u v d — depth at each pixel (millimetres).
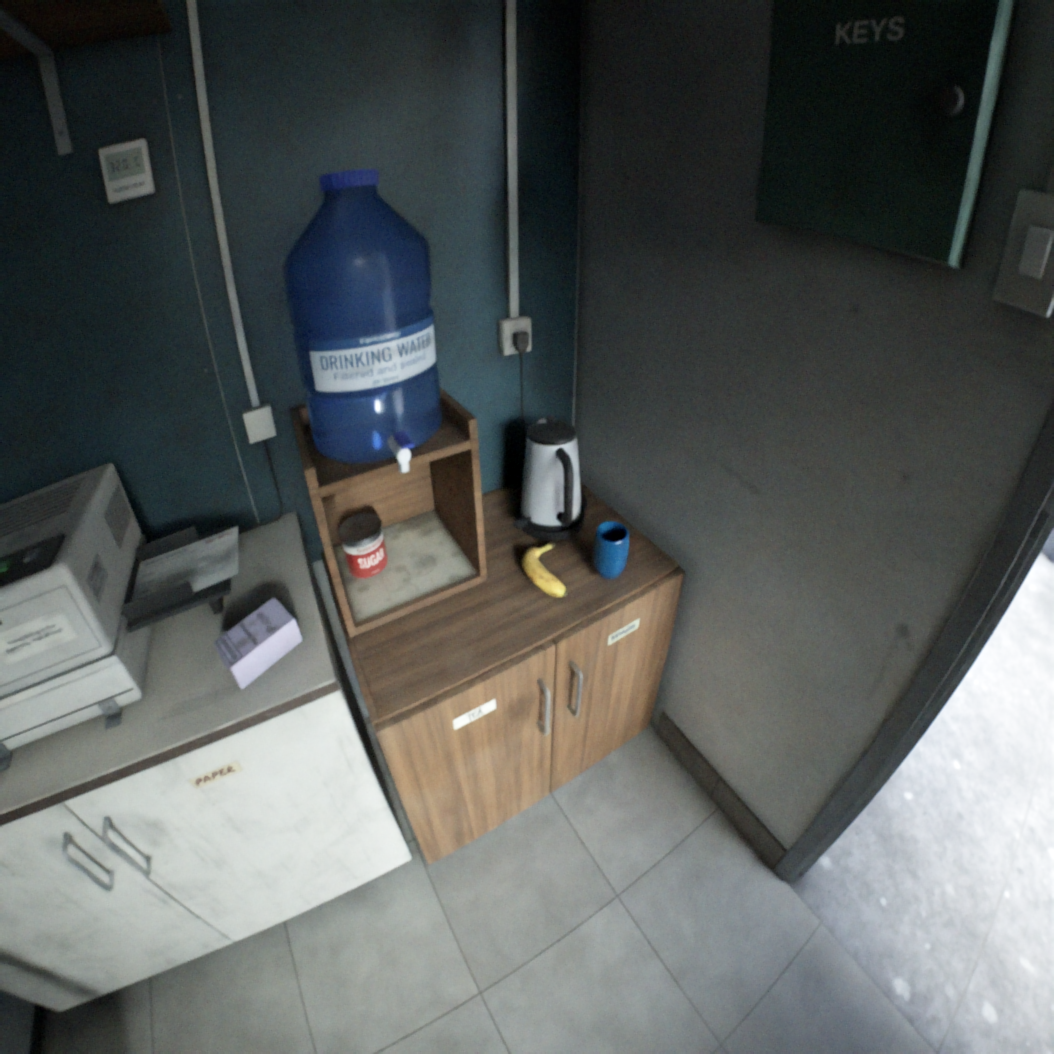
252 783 659
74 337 607
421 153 820
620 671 1076
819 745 835
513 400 1213
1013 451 435
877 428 608
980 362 448
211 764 599
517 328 1089
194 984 760
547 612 943
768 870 1018
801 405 720
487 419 1196
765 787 1002
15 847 440
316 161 725
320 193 757
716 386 876
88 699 528
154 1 399
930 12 308
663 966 870
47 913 507
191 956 756
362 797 823
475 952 907
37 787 446
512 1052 742
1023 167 334
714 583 1022
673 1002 806
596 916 972
